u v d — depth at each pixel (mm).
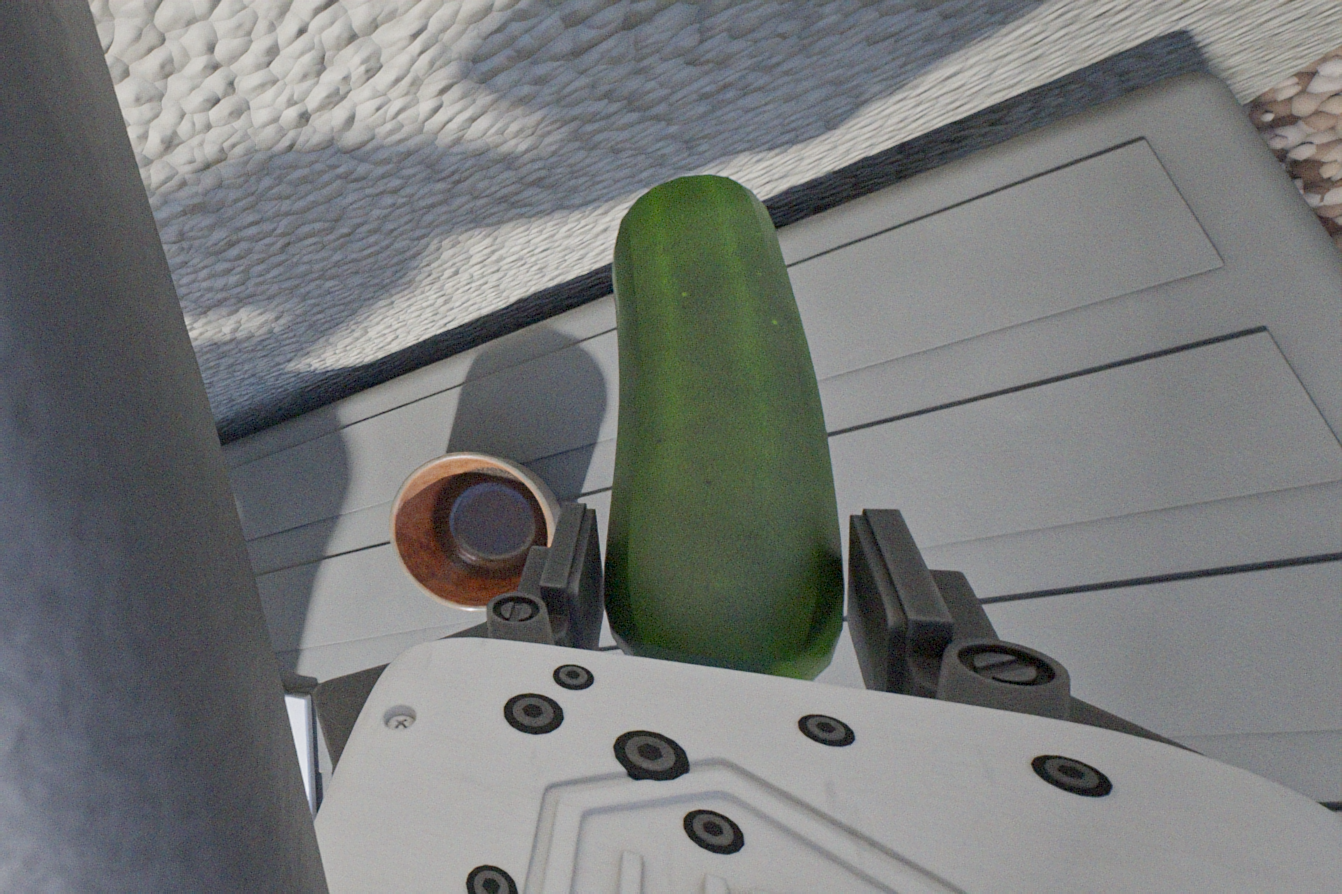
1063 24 263
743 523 141
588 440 382
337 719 136
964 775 73
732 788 78
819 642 132
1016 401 288
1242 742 254
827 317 324
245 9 159
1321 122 560
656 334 176
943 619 105
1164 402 265
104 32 155
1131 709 267
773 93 260
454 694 105
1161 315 268
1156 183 268
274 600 500
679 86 238
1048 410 283
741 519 142
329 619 473
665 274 179
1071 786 69
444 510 417
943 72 278
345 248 301
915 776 74
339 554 473
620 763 85
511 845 80
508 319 486
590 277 435
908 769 75
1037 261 286
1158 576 266
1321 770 244
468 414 422
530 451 400
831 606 134
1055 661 96
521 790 86
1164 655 263
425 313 423
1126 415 271
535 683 102
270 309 351
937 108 311
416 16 174
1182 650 261
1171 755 69
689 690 92
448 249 331
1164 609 263
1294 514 249
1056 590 282
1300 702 245
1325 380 246
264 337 392
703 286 171
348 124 212
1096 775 69
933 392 305
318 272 319
